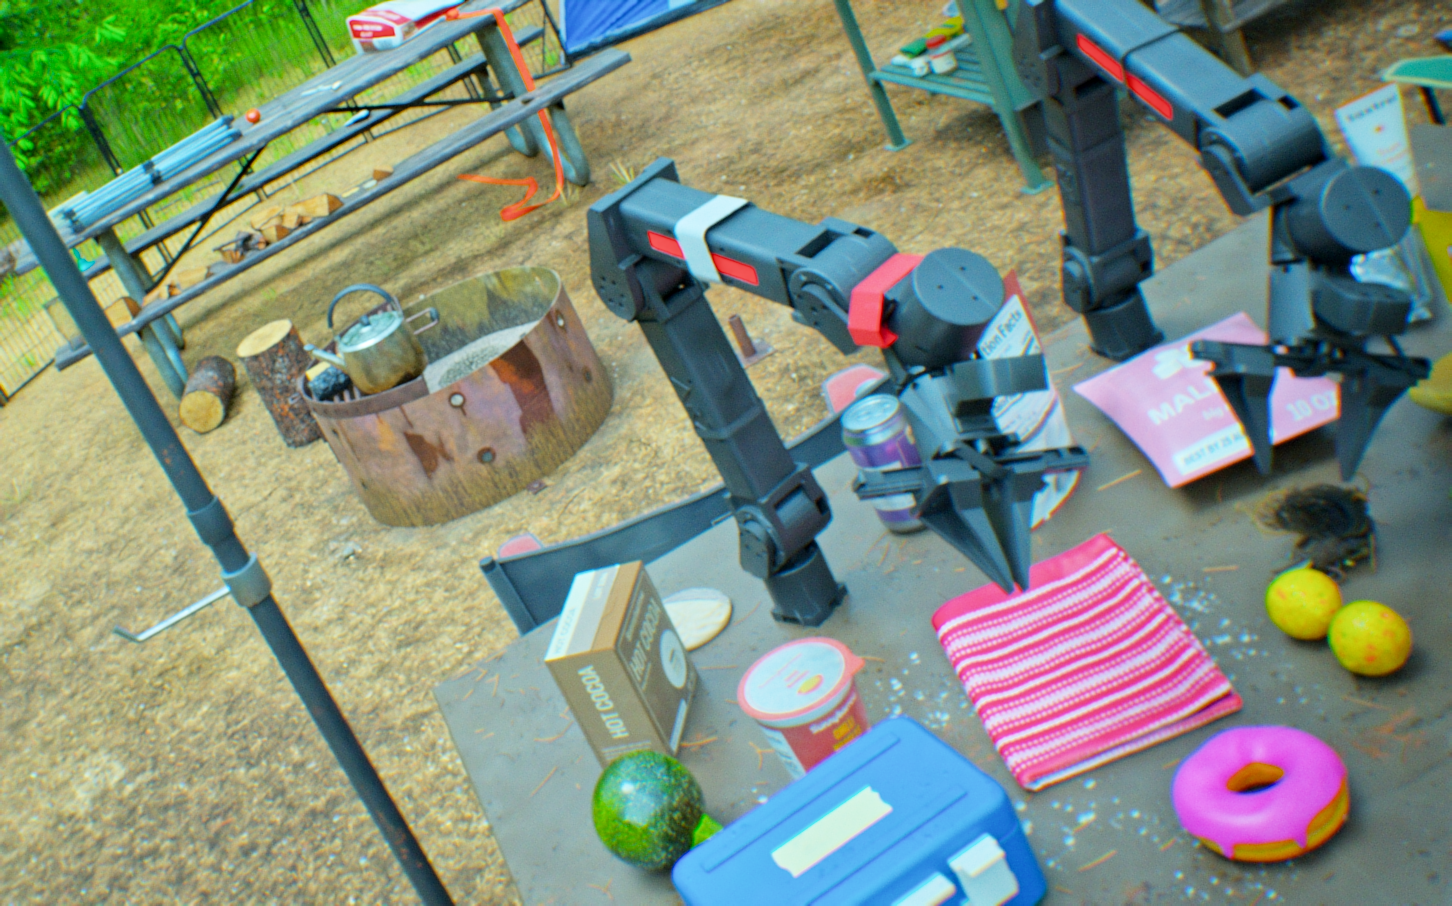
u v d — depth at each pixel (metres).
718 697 1.470
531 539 2.723
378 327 4.302
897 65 5.216
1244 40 4.812
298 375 5.370
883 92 5.280
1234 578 1.296
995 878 1.069
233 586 1.743
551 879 1.355
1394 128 1.615
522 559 2.012
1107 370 1.653
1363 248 1.145
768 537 1.453
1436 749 1.065
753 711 1.249
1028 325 1.493
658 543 1.995
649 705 1.401
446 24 6.763
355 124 7.479
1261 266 1.693
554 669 1.401
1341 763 1.055
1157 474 1.462
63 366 6.081
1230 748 1.094
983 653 1.333
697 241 1.285
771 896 1.093
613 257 1.377
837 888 1.072
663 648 1.460
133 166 11.088
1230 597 1.279
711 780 1.372
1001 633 1.346
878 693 1.372
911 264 1.154
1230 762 1.086
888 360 1.165
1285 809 1.032
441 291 5.012
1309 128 1.214
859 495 1.110
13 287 10.307
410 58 6.480
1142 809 1.133
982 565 1.102
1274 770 1.081
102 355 1.663
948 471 1.100
